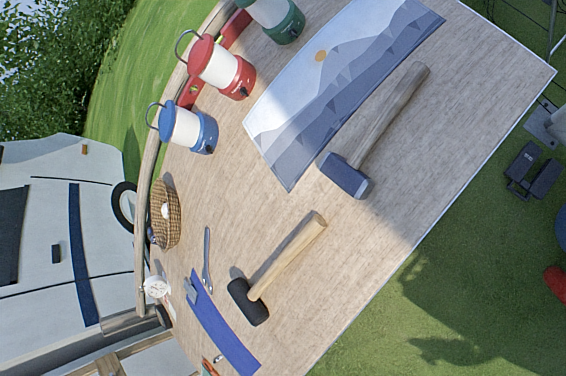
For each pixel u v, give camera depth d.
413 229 0.385
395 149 0.413
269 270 0.294
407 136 0.421
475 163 0.424
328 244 0.357
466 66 0.466
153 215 0.193
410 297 0.979
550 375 0.926
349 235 0.367
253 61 0.414
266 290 0.305
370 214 0.381
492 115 0.448
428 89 0.446
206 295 0.239
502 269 1.065
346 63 0.437
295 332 0.292
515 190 1.075
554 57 1.364
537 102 1.285
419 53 0.462
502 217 1.126
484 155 0.429
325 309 0.322
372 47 0.451
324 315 0.318
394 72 0.447
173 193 0.271
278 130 0.388
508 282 1.051
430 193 0.403
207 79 0.278
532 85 0.472
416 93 0.442
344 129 0.410
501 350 0.952
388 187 0.396
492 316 0.999
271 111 0.394
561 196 1.181
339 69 0.432
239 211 0.336
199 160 0.336
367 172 0.398
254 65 0.413
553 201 1.171
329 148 0.398
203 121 0.313
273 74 0.415
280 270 0.305
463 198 1.128
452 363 0.905
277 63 0.421
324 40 0.443
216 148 0.354
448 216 1.099
